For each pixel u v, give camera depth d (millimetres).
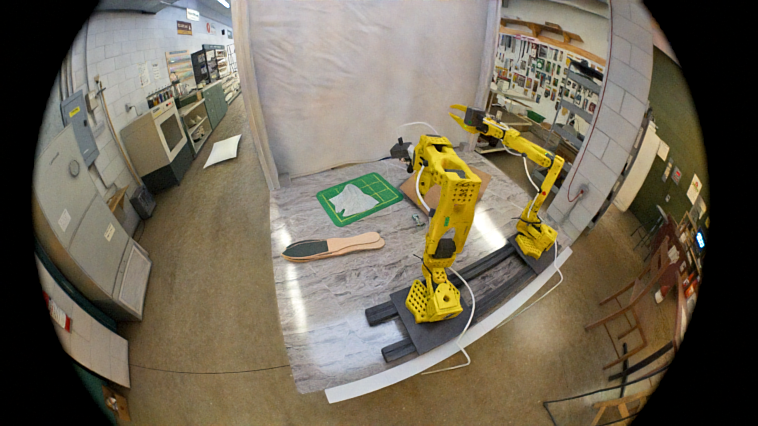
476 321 339
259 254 1299
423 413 628
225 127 3257
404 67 613
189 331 806
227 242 1352
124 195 1095
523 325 907
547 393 532
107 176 891
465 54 628
